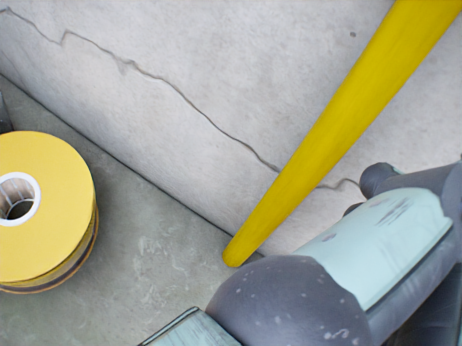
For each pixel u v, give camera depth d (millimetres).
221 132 230
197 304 273
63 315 237
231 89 199
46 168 257
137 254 283
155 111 251
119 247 282
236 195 273
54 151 267
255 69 180
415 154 163
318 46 152
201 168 272
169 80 220
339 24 138
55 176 255
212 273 291
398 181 56
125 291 263
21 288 235
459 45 114
